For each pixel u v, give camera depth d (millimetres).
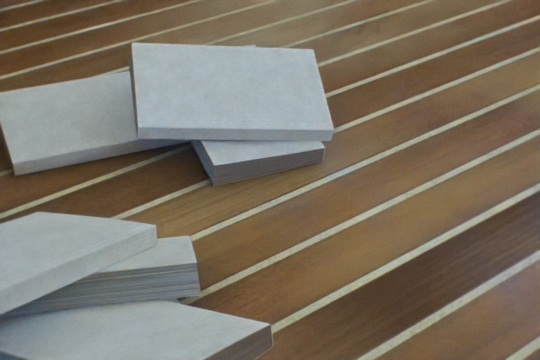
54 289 539
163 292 587
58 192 771
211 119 786
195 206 755
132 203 758
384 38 1065
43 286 529
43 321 565
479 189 781
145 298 586
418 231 726
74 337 535
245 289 661
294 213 747
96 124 834
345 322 631
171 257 607
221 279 671
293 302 649
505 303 650
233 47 852
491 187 784
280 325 627
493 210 753
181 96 797
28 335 545
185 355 495
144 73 807
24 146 803
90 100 861
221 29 1085
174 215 743
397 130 871
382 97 932
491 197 770
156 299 588
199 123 780
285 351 605
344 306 645
